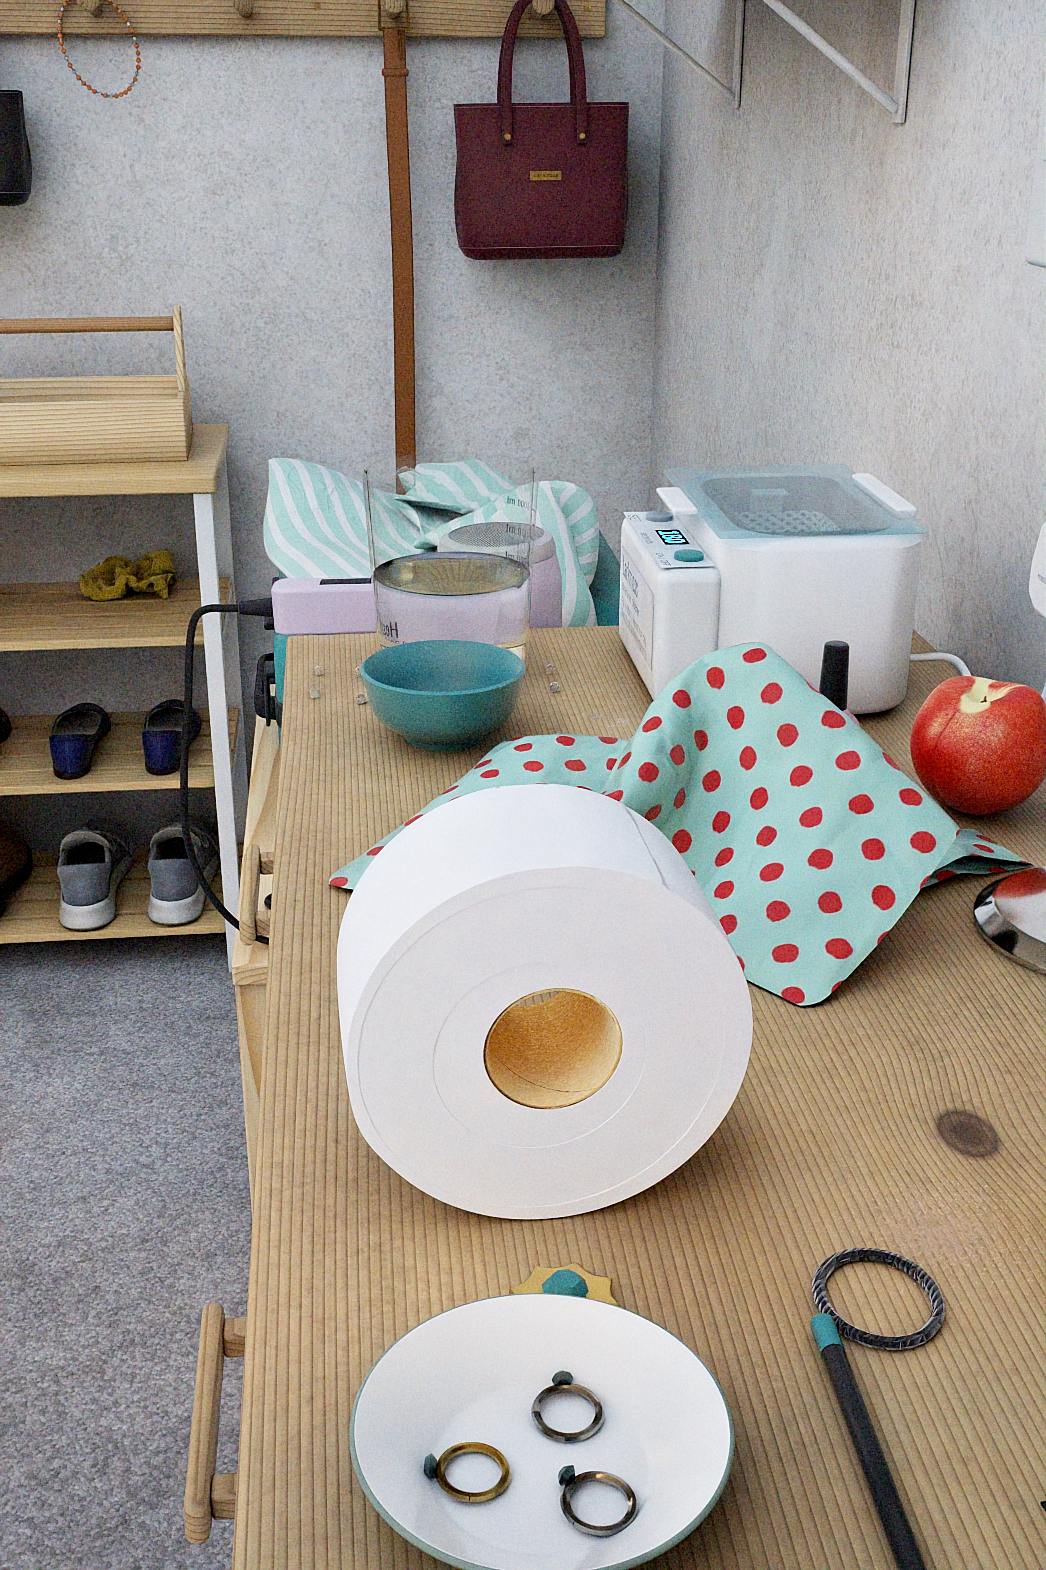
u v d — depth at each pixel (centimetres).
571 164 215.0
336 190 222.5
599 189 216.3
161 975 226.3
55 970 227.5
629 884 54.9
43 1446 148.9
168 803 253.8
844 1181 61.9
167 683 246.5
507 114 212.2
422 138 221.2
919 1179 62.0
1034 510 108.8
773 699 82.1
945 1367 53.0
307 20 212.4
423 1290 56.3
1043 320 106.2
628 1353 51.0
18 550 236.4
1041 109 97.4
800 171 159.1
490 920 54.7
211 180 220.3
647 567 106.1
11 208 219.0
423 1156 57.9
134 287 224.5
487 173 214.3
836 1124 65.2
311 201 222.7
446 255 227.3
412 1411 49.2
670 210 220.0
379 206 223.9
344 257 225.9
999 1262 57.7
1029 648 110.5
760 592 101.4
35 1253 173.2
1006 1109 66.2
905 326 131.8
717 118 191.7
